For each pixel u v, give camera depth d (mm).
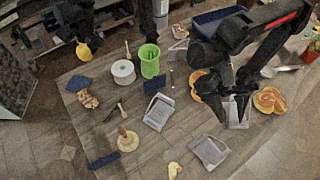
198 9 2417
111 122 654
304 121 1438
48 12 2269
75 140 1370
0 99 1196
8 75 1283
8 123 1442
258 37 934
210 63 369
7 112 1310
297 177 1173
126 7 2111
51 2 1368
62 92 732
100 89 739
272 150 1307
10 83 1308
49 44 1715
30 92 1590
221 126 642
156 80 671
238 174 1218
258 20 339
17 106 1391
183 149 597
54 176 1209
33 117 1481
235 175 1215
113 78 772
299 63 827
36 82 1662
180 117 664
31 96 1608
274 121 649
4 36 2192
